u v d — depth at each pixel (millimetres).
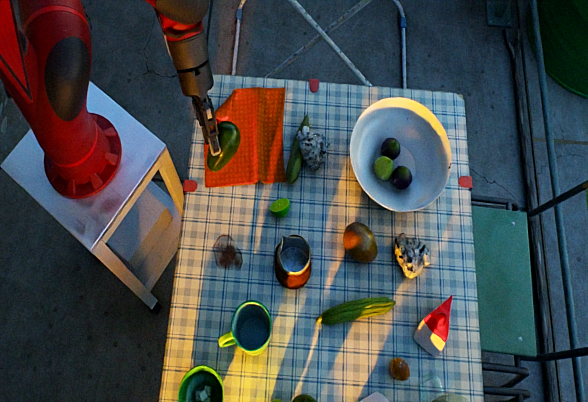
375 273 1191
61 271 1937
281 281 1156
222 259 1193
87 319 1883
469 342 1146
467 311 1168
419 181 1254
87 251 1963
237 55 2254
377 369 1124
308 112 1320
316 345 1137
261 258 1197
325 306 1165
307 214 1233
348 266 1195
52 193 1294
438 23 2331
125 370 1830
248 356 1127
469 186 1262
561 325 1911
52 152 1164
